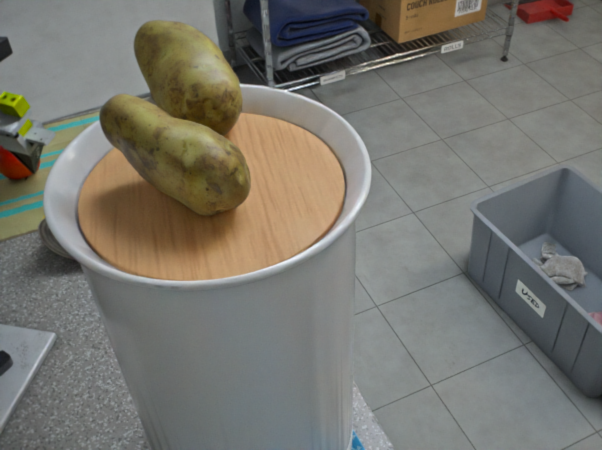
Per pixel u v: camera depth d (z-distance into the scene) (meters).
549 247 2.149
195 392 0.466
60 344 0.778
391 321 1.975
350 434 0.641
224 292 0.396
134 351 0.458
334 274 0.450
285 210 0.445
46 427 0.705
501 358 1.889
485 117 2.677
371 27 3.097
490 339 1.934
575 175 2.036
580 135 2.602
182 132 0.409
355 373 1.850
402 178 2.417
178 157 0.403
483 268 1.999
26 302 0.820
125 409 0.721
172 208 0.447
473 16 2.840
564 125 2.646
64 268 0.858
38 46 2.057
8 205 0.936
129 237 0.428
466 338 1.935
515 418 1.761
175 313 0.410
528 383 1.834
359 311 1.999
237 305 0.408
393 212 2.294
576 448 1.704
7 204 0.938
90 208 0.447
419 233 2.226
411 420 1.753
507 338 1.937
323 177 0.469
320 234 0.429
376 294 2.045
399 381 1.834
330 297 0.459
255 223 0.436
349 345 0.537
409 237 2.213
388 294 2.045
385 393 1.808
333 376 0.523
